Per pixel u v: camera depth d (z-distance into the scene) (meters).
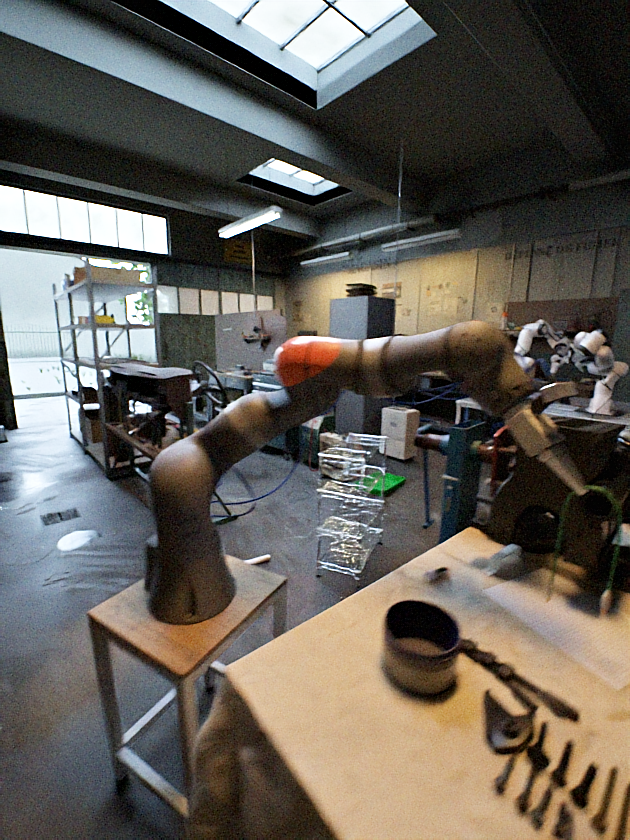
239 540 2.503
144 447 2.658
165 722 1.285
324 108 3.781
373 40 3.211
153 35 2.830
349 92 3.520
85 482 3.453
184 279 6.726
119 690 1.401
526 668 0.626
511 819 0.418
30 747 1.181
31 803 1.029
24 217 5.225
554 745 0.500
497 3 2.100
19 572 2.099
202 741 0.630
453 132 4.177
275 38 3.341
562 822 0.407
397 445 4.147
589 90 3.137
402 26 2.994
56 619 1.753
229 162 4.999
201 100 3.224
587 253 4.195
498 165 4.763
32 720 1.270
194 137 4.361
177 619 0.938
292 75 3.556
